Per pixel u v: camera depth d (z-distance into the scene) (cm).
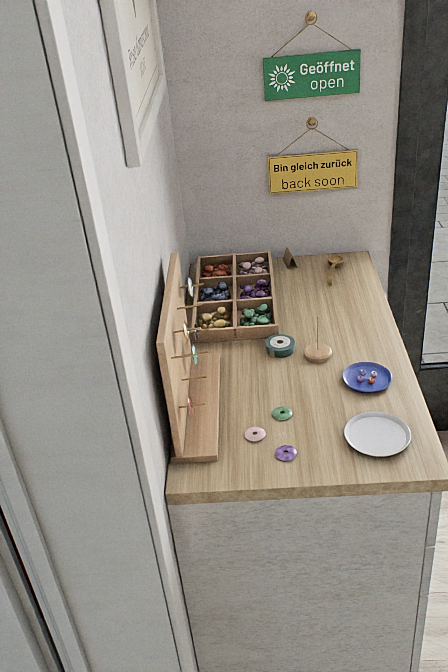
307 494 116.7
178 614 116.6
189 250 188.6
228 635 140.9
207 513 120.0
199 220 183.5
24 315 80.4
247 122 168.5
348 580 130.2
